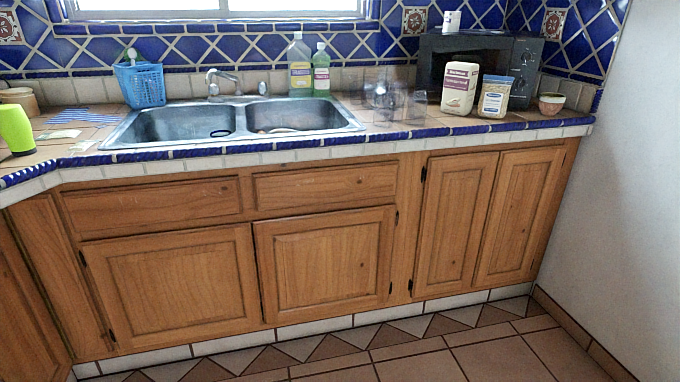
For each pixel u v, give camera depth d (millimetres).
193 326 1429
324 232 1379
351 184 1309
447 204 1451
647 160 1251
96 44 1482
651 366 1312
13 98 1336
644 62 1227
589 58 1411
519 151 1424
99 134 1226
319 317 1590
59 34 1437
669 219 1203
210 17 1581
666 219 1212
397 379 1457
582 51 1434
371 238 1438
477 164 1398
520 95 1449
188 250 1279
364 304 1589
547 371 1489
